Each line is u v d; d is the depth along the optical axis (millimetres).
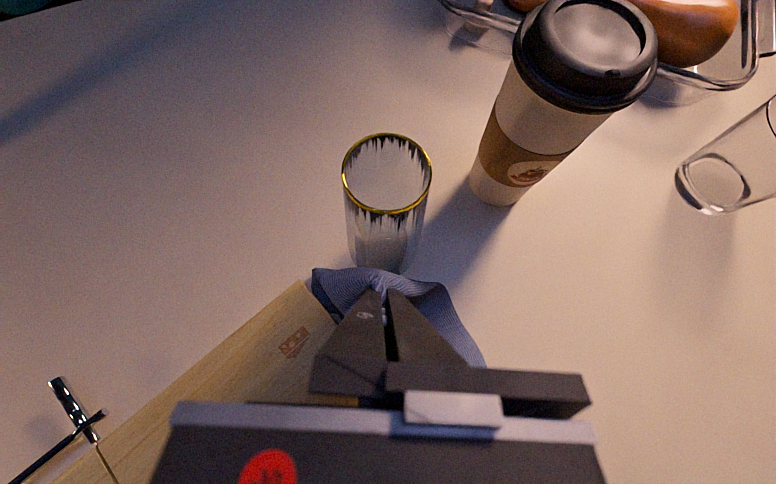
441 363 90
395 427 78
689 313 309
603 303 308
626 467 267
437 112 369
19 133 341
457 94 378
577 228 331
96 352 279
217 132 350
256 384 256
